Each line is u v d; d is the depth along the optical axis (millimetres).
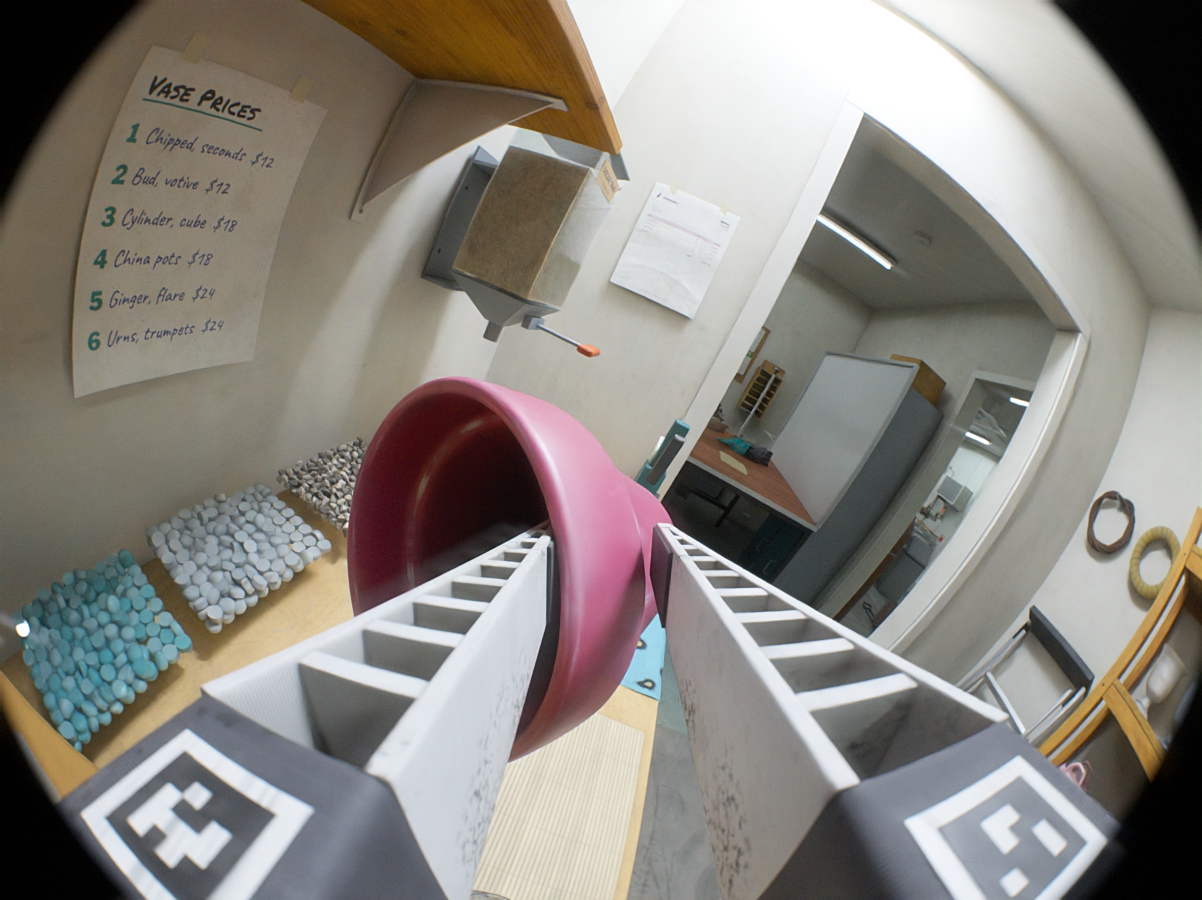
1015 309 1313
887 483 2020
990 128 451
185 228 166
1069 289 517
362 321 478
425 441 168
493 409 108
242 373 317
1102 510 579
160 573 240
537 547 78
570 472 98
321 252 343
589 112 287
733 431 4058
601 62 550
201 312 225
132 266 132
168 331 196
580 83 234
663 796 1046
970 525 887
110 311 127
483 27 169
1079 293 501
